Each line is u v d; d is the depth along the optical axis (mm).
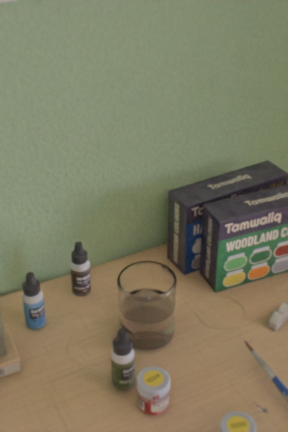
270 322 790
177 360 752
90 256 909
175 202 846
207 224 827
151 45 790
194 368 741
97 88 784
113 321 808
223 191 852
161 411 682
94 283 870
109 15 745
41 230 847
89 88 779
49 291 857
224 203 827
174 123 864
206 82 856
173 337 783
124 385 708
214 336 784
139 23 768
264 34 862
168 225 883
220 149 925
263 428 671
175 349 767
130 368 699
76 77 764
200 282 870
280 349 765
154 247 938
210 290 856
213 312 820
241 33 844
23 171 792
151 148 866
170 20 785
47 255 872
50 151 796
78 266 822
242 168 903
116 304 835
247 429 620
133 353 698
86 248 898
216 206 822
